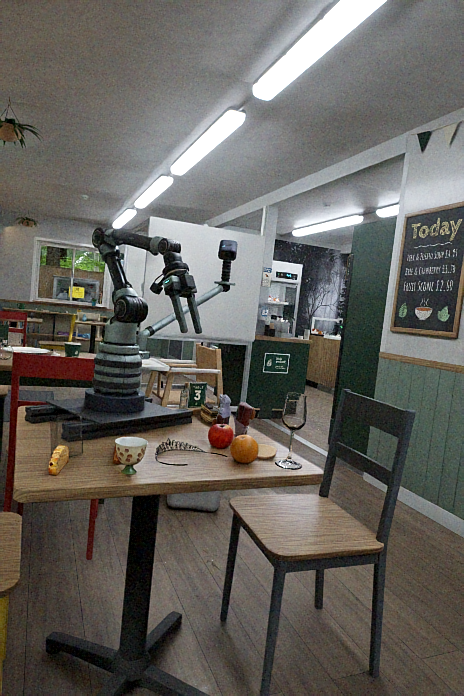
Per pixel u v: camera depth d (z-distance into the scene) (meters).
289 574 2.038
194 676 1.418
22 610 1.634
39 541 2.099
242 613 1.740
